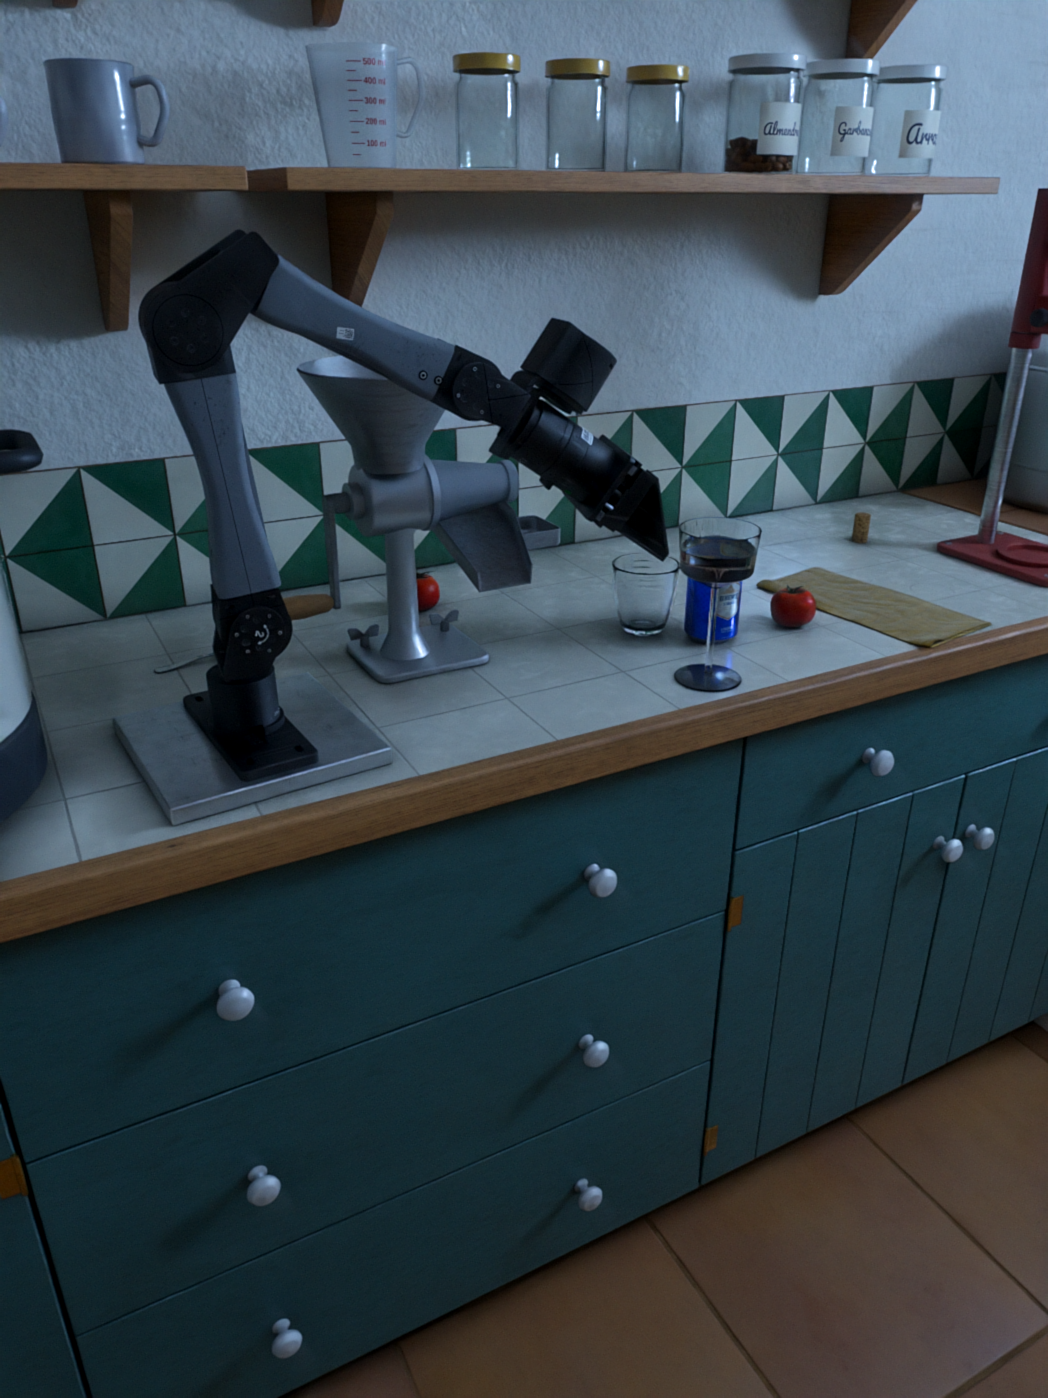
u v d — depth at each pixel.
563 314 1.498
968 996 1.658
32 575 1.284
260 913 0.962
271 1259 1.139
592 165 1.434
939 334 1.859
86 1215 0.998
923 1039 1.642
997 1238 1.523
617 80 1.406
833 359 1.766
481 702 1.124
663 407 1.633
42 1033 0.902
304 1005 1.027
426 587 1.350
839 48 1.547
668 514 1.714
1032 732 1.458
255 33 1.186
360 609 1.380
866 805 1.340
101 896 0.847
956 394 1.925
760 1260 1.492
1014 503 1.849
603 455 1.017
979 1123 1.713
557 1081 1.255
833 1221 1.549
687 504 1.726
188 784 0.930
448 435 1.476
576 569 1.530
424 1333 1.395
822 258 1.672
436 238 1.371
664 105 1.451
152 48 1.145
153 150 1.182
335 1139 1.117
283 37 1.200
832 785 1.291
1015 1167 1.635
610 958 1.217
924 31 1.606
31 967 0.874
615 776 1.110
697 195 1.528
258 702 0.982
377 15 1.238
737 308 1.635
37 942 0.868
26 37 1.089
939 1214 1.560
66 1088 0.934
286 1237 1.137
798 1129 1.565
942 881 1.494
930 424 1.922
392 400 1.030
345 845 0.942
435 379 0.926
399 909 1.039
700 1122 1.434
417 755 1.017
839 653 1.247
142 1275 1.060
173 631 1.309
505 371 1.489
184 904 0.921
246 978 0.982
